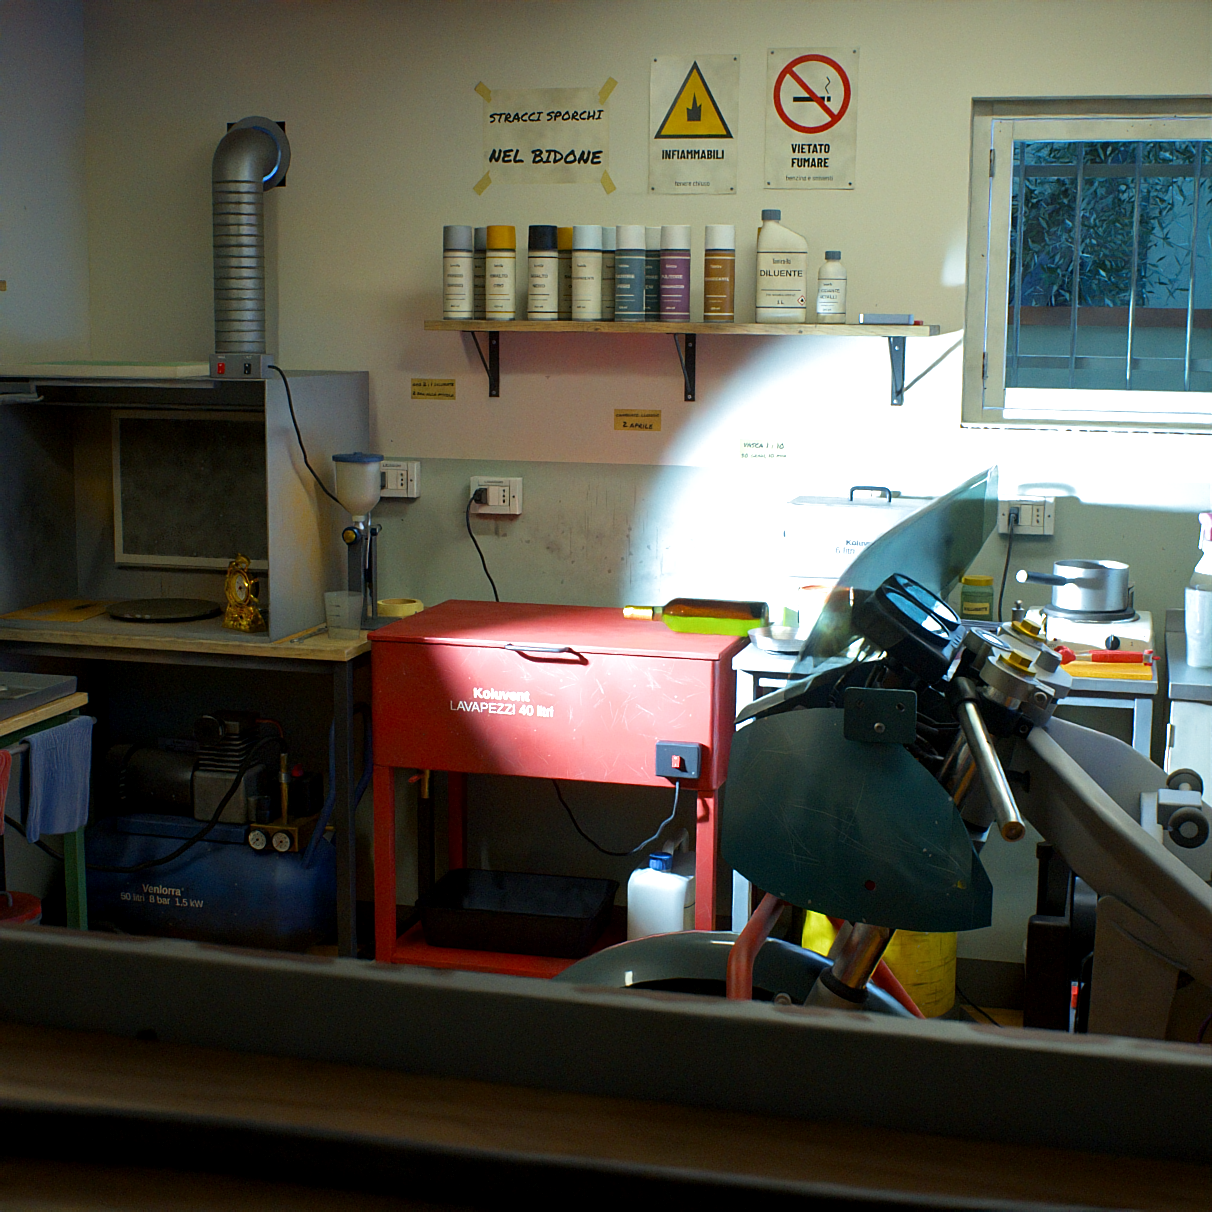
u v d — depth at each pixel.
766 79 4.125
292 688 4.643
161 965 0.270
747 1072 0.249
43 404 4.301
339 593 4.341
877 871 1.888
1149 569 4.066
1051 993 1.905
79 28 4.516
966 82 4.016
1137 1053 0.237
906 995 2.364
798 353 4.196
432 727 3.946
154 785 4.328
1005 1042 0.241
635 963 2.140
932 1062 0.242
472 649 3.897
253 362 3.920
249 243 4.355
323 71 4.388
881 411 4.167
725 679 3.836
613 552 4.377
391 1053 0.262
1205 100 3.960
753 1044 0.248
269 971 0.266
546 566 4.424
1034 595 4.139
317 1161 0.223
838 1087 0.246
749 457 4.259
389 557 4.525
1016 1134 0.241
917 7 4.019
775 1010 0.252
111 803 4.372
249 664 4.025
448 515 4.469
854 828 1.901
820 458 4.218
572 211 4.283
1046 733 1.980
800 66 4.100
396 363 4.447
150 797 4.339
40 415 4.368
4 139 4.242
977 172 4.105
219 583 4.465
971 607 4.074
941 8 4.007
